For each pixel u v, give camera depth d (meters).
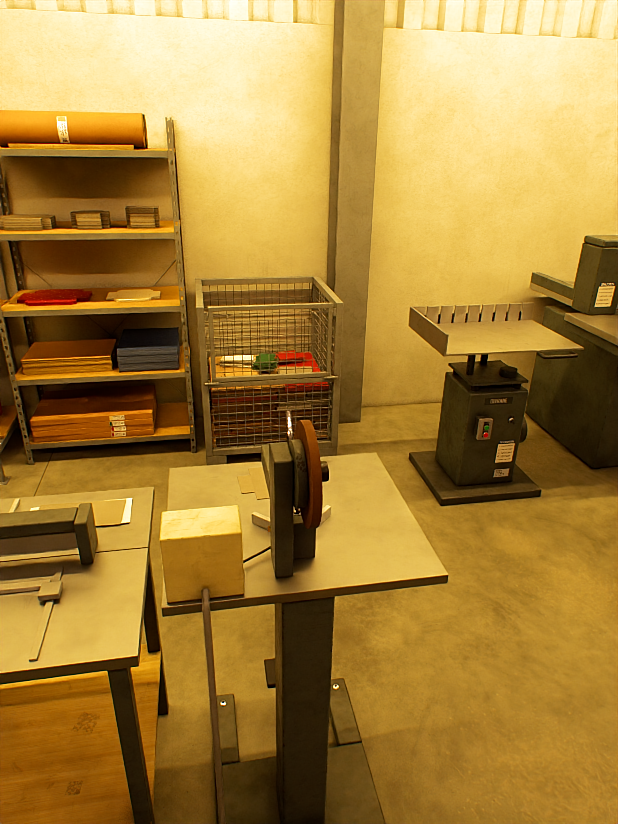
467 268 4.121
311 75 3.444
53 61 3.193
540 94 3.720
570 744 1.977
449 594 2.621
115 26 3.177
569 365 3.766
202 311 3.139
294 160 3.622
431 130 3.692
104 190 3.502
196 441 3.897
